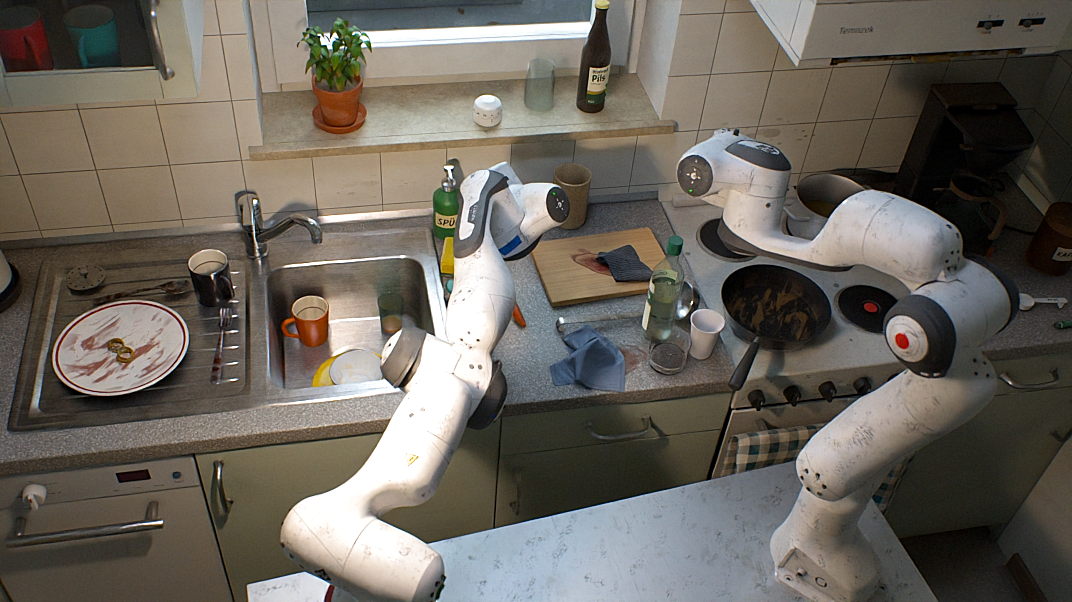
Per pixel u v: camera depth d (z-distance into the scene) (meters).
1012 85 2.476
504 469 2.160
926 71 2.393
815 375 2.134
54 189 2.151
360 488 1.466
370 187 2.310
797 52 1.710
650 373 2.078
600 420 2.106
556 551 1.886
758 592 1.851
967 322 1.380
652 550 1.900
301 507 1.473
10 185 2.124
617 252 2.286
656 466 2.265
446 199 2.260
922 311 1.371
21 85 1.624
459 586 1.822
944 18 1.703
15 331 2.053
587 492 2.283
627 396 2.050
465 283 1.691
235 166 2.200
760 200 1.646
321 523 1.448
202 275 2.069
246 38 1.999
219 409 1.937
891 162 2.576
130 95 1.673
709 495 1.998
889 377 2.187
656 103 2.356
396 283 2.331
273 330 2.189
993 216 2.528
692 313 2.159
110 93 1.664
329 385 2.216
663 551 1.900
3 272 2.076
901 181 2.486
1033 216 2.538
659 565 1.878
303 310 2.298
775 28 1.784
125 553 2.117
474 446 2.084
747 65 2.280
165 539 2.110
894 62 2.356
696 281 2.303
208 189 2.228
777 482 2.031
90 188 2.167
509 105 2.347
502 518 2.289
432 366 1.601
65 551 2.073
